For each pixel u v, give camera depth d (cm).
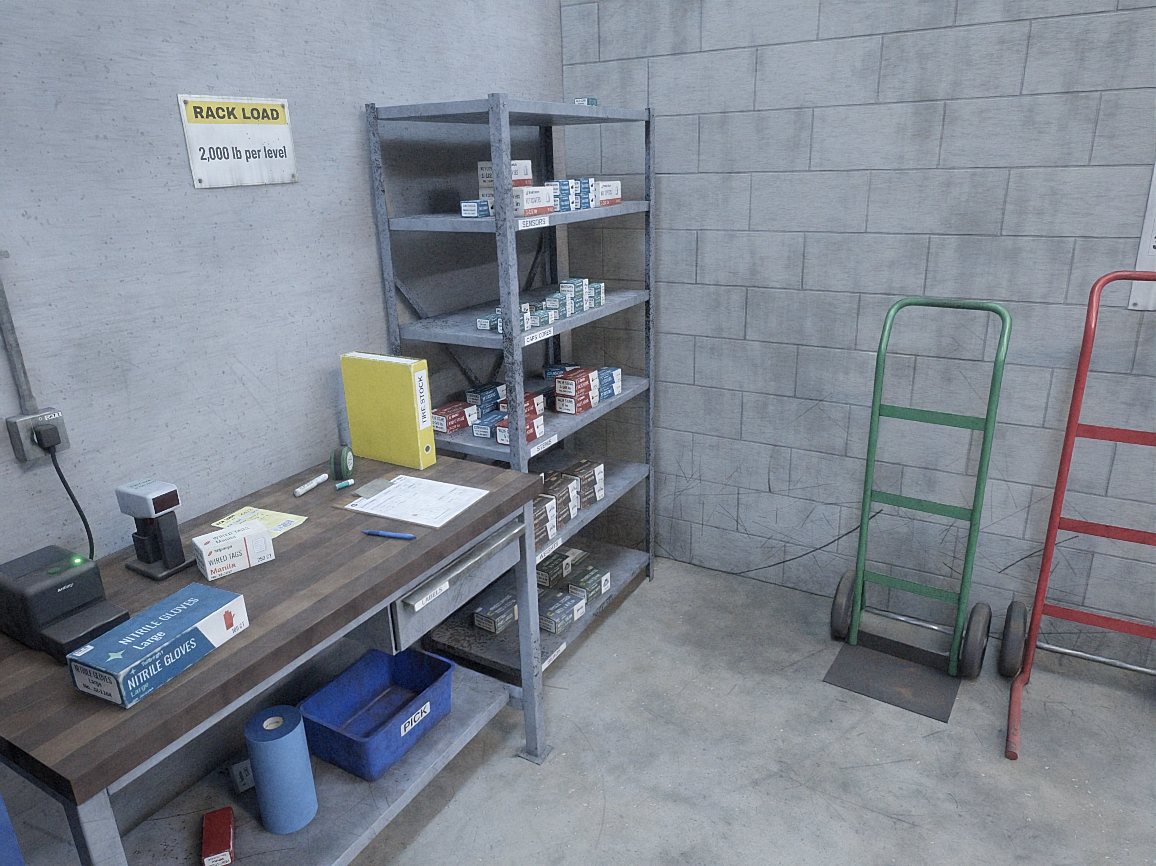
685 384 313.1
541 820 208.8
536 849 200.0
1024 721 239.6
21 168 147.1
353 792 191.3
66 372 159.1
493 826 207.3
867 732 237.0
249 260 192.5
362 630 171.9
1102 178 225.6
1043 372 247.9
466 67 252.1
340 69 208.5
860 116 252.6
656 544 343.5
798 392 290.4
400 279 239.3
